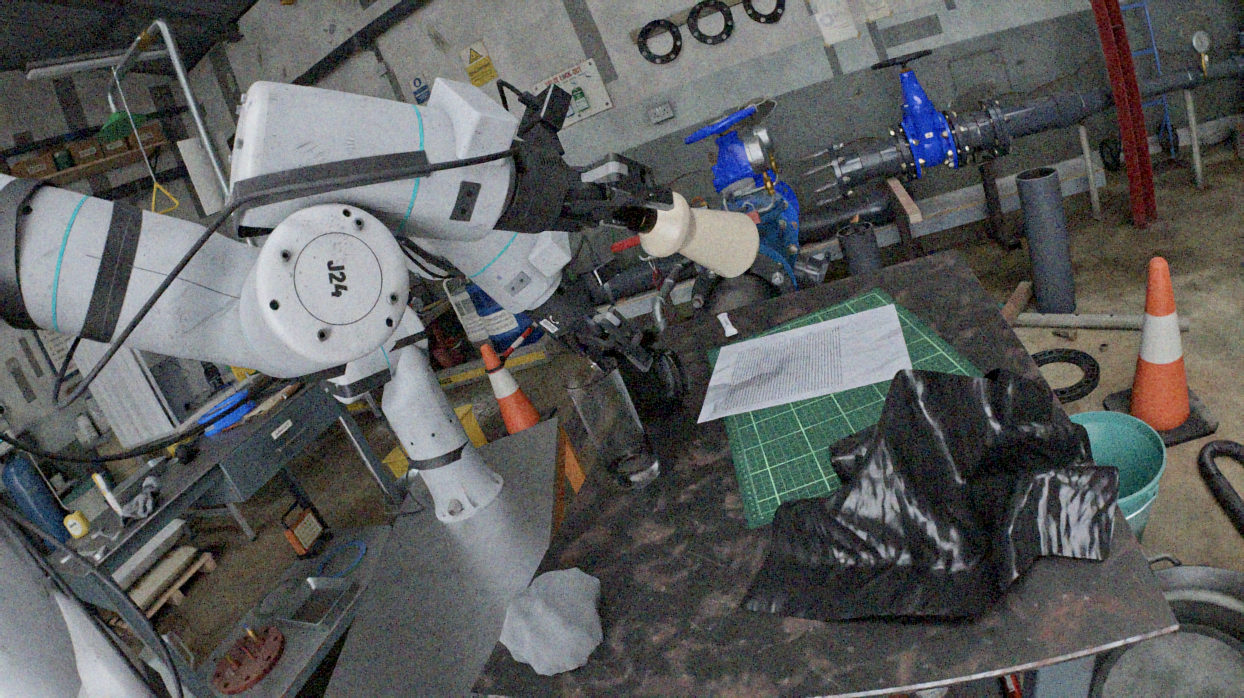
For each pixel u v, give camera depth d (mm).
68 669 230
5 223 256
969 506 435
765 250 1604
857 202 3209
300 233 323
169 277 278
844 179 2597
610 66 3541
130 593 2210
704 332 1056
